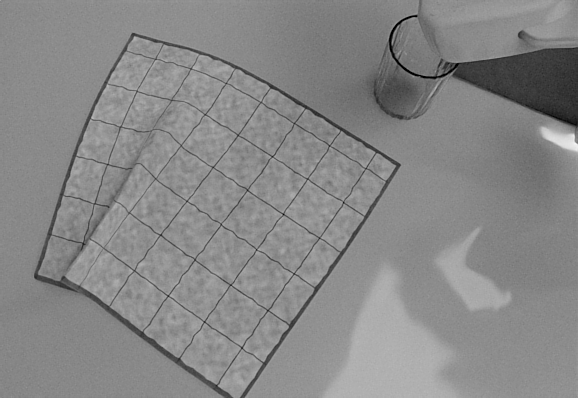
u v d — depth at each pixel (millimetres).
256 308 472
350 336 469
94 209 494
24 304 473
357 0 557
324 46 542
